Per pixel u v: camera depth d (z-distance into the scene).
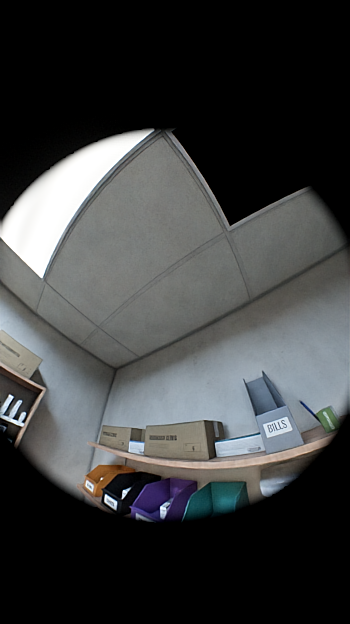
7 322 0.620
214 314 0.917
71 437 0.665
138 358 1.277
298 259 0.594
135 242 0.593
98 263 0.654
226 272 0.705
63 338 1.049
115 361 1.338
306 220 0.426
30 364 0.552
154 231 0.560
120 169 0.342
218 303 0.854
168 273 0.718
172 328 1.007
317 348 0.380
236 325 0.800
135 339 1.091
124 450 0.415
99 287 0.759
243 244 0.585
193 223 0.532
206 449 0.275
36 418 0.544
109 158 0.297
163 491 0.309
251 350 0.619
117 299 0.826
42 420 0.571
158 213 0.500
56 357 0.909
